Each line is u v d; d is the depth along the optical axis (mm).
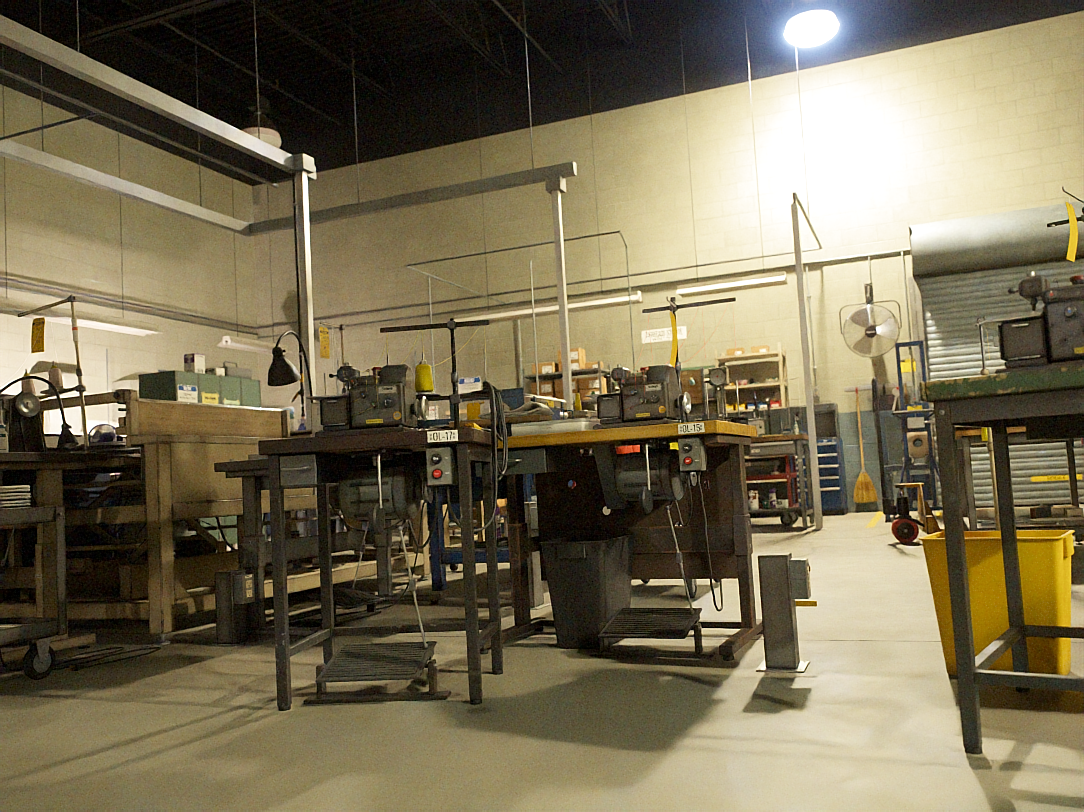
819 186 11614
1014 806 1598
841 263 11475
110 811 1845
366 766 2047
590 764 1969
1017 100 10815
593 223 12723
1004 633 2281
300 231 7215
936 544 2581
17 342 10813
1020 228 10357
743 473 3309
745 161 11976
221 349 13988
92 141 12055
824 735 2082
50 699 2964
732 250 11989
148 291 12738
